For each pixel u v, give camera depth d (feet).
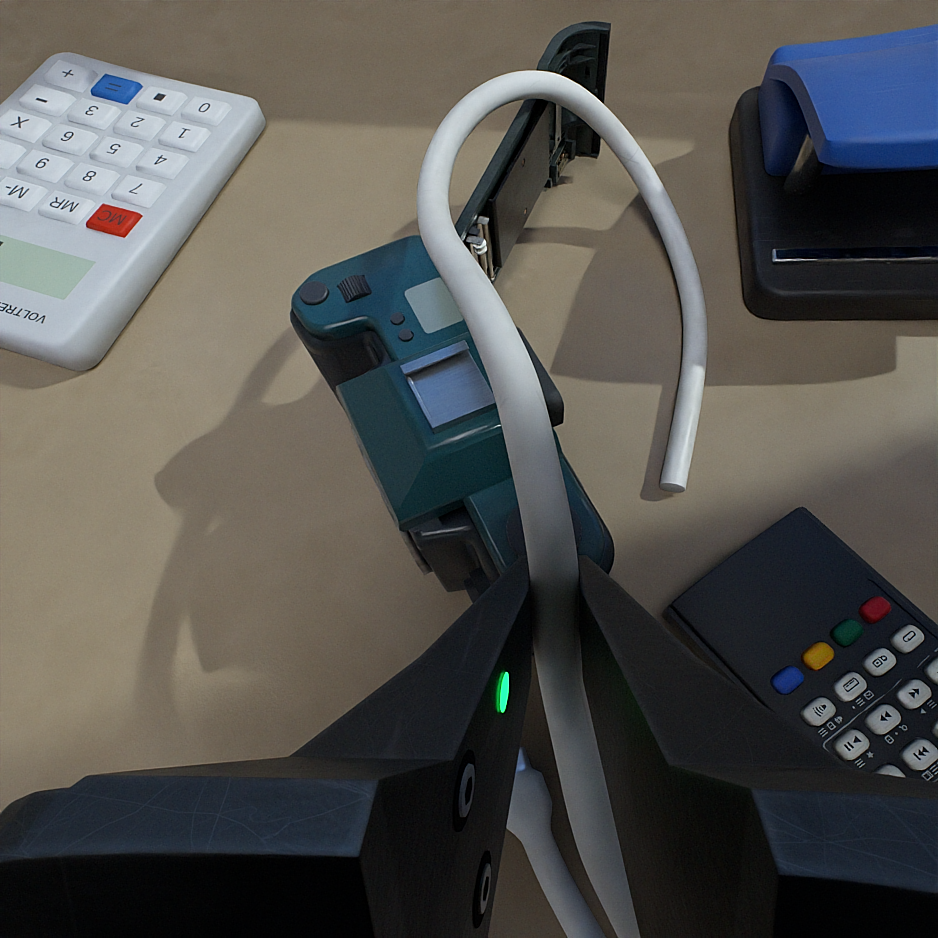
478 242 0.689
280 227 0.945
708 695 0.259
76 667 0.725
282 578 0.745
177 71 1.088
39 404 0.862
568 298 0.859
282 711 0.690
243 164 0.998
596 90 0.819
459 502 0.527
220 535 0.771
